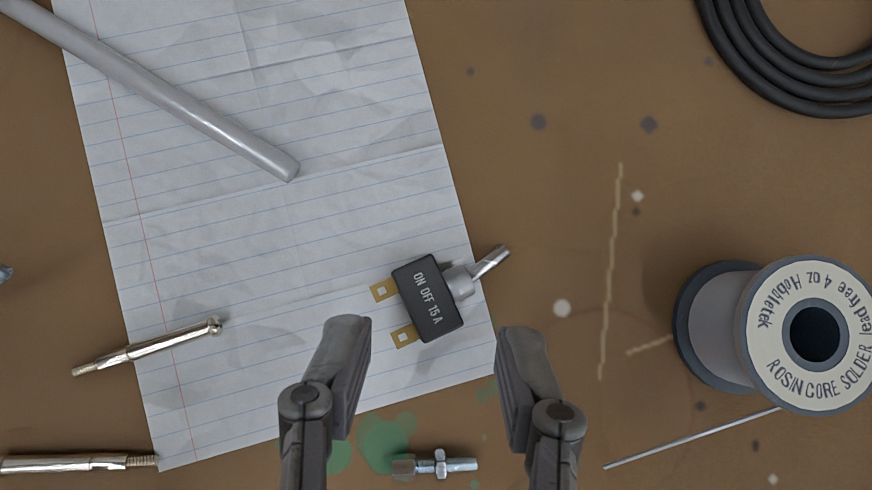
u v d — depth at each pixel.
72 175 0.184
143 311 0.181
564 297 0.198
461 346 0.192
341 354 0.130
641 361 0.199
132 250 0.183
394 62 0.198
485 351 0.192
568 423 0.111
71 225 0.182
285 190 0.190
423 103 0.198
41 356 0.177
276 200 0.189
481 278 0.195
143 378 0.179
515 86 0.203
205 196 0.187
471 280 0.182
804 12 0.220
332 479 0.184
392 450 0.186
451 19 0.203
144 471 0.178
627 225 0.203
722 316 0.180
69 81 0.186
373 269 0.191
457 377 0.190
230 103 0.191
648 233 0.204
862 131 0.217
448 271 0.184
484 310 0.194
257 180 0.189
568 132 0.204
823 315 0.171
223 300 0.184
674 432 0.198
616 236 0.202
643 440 0.196
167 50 0.190
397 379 0.188
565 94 0.205
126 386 0.179
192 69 0.190
